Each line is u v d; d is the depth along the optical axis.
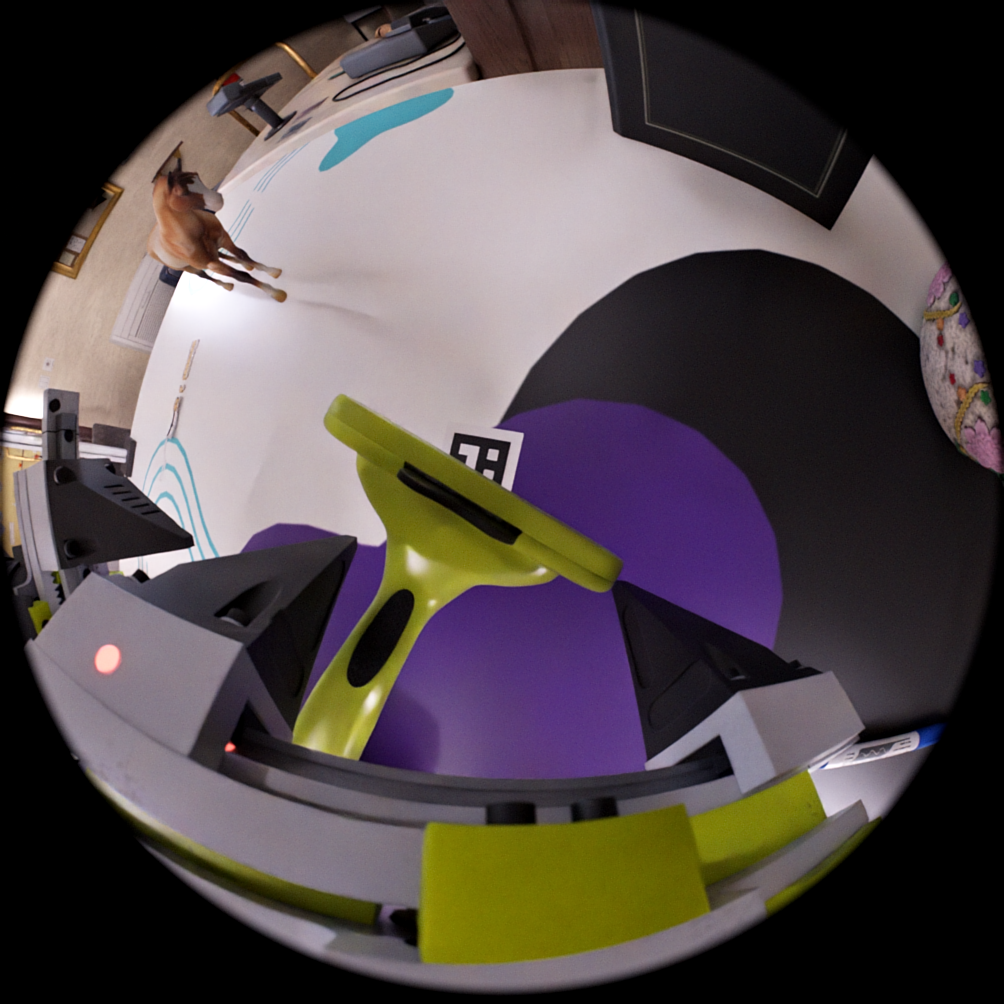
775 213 0.123
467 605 0.166
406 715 0.173
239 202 0.331
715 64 0.061
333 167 0.248
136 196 0.885
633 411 0.147
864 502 0.108
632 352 0.149
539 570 0.096
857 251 0.104
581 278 0.158
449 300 0.181
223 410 0.251
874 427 0.107
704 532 0.135
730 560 0.130
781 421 0.125
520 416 0.164
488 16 0.155
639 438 0.146
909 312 0.093
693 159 0.137
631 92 0.111
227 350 0.261
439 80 0.257
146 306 1.312
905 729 0.078
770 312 0.127
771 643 0.120
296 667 0.065
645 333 0.147
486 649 0.161
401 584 0.099
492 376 0.169
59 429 0.065
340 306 0.210
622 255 0.152
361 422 0.091
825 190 0.089
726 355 0.134
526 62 0.234
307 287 0.226
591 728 0.142
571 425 0.156
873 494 0.106
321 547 0.090
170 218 0.116
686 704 0.067
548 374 0.161
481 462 0.168
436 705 0.168
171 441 0.294
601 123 0.159
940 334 0.063
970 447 0.062
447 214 0.189
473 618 0.164
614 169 0.155
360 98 0.296
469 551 0.094
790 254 0.121
